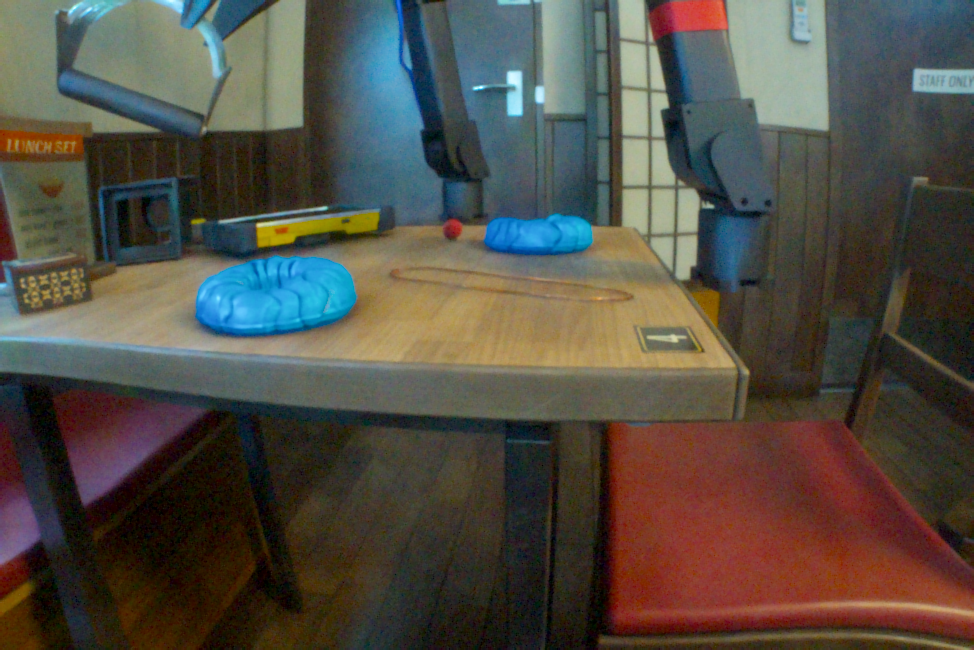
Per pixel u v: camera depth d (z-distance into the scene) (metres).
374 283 0.474
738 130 0.395
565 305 0.400
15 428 0.423
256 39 1.721
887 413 1.667
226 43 1.542
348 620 0.945
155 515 0.696
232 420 0.923
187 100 1.390
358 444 1.654
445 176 0.878
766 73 1.641
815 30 1.579
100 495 0.583
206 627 0.781
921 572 0.425
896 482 1.270
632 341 0.323
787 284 1.797
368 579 1.071
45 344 0.323
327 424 1.776
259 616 0.925
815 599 0.410
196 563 0.781
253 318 0.329
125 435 0.737
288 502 1.332
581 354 0.304
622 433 0.759
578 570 1.105
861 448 0.655
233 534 0.907
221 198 1.628
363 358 0.301
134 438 0.731
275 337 0.335
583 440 1.675
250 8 0.400
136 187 0.598
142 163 1.228
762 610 0.412
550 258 0.571
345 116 1.829
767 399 1.878
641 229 1.597
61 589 0.468
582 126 1.758
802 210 1.732
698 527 0.541
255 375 0.304
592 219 1.779
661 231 1.624
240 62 1.644
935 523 1.093
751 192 0.397
